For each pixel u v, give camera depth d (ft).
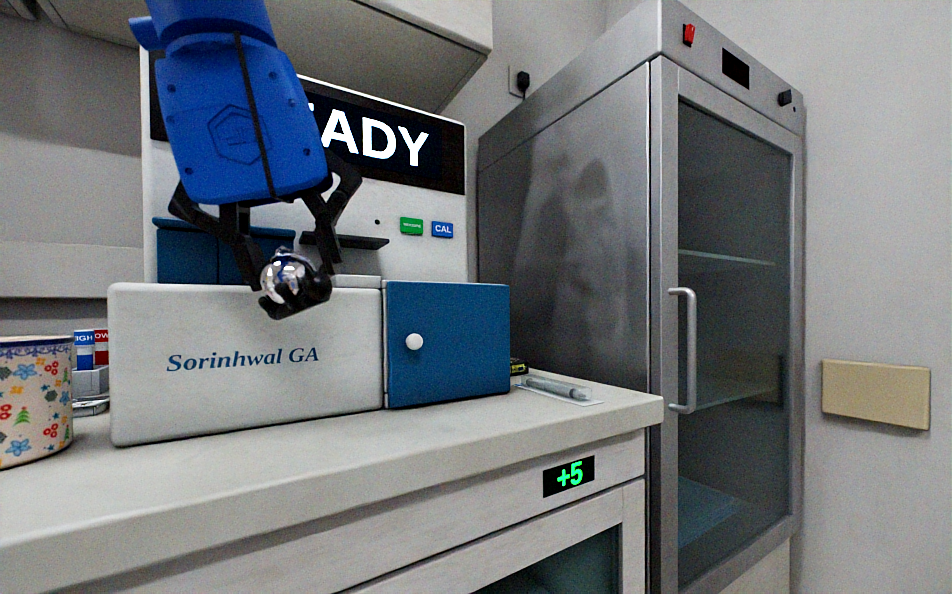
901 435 2.316
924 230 2.223
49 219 1.989
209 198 0.856
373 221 1.633
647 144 1.818
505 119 2.890
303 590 0.874
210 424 1.069
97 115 2.082
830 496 2.614
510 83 3.538
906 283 2.288
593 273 2.129
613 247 2.003
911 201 2.266
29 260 1.843
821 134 2.629
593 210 2.122
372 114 1.617
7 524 0.630
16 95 1.924
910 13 2.258
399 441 1.016
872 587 2.437
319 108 1.505
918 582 2.263
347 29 2.003
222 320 1.081
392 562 0.986
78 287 1.934
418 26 2.010
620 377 1.975
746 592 2.390
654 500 1.817
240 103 0.830
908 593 2.299
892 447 2.350
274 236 1.200
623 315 1.953
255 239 1.164
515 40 3.601
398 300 1.312
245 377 1.112
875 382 2.356
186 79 0.805
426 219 1.764
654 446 1.813
